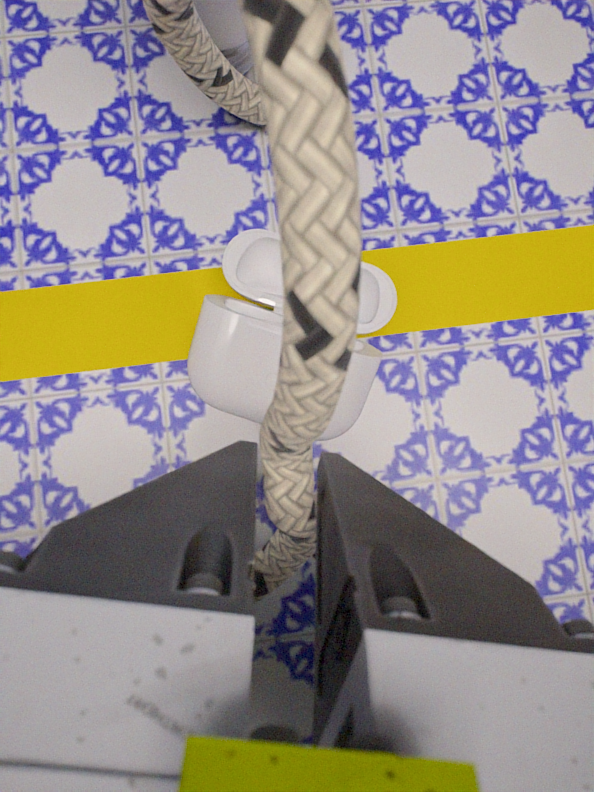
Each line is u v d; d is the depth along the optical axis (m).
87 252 0.208
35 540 0.195
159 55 0.218
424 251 0.212
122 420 0.201
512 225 0.215
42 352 0.203
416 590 0.100
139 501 0.111
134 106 0.215
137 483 0.198
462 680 0.082
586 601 0.199
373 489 0.132
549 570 0.200
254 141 0.215
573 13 0.227
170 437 0.201
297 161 0.080
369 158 0.216
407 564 0.106
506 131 0.220
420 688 0.080
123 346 0.204
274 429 0.118
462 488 0.202
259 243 0.198
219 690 0.075
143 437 0.200
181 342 0.205
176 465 0.200
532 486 0.204
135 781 0.065
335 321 0.090
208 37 0.165
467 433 0.205
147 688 0.074
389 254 0.212
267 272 0.206
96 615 0.080
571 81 0.224
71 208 0.210
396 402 0.205
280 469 0.134
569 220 0.216
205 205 0.212
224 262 0.194
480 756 0.074
